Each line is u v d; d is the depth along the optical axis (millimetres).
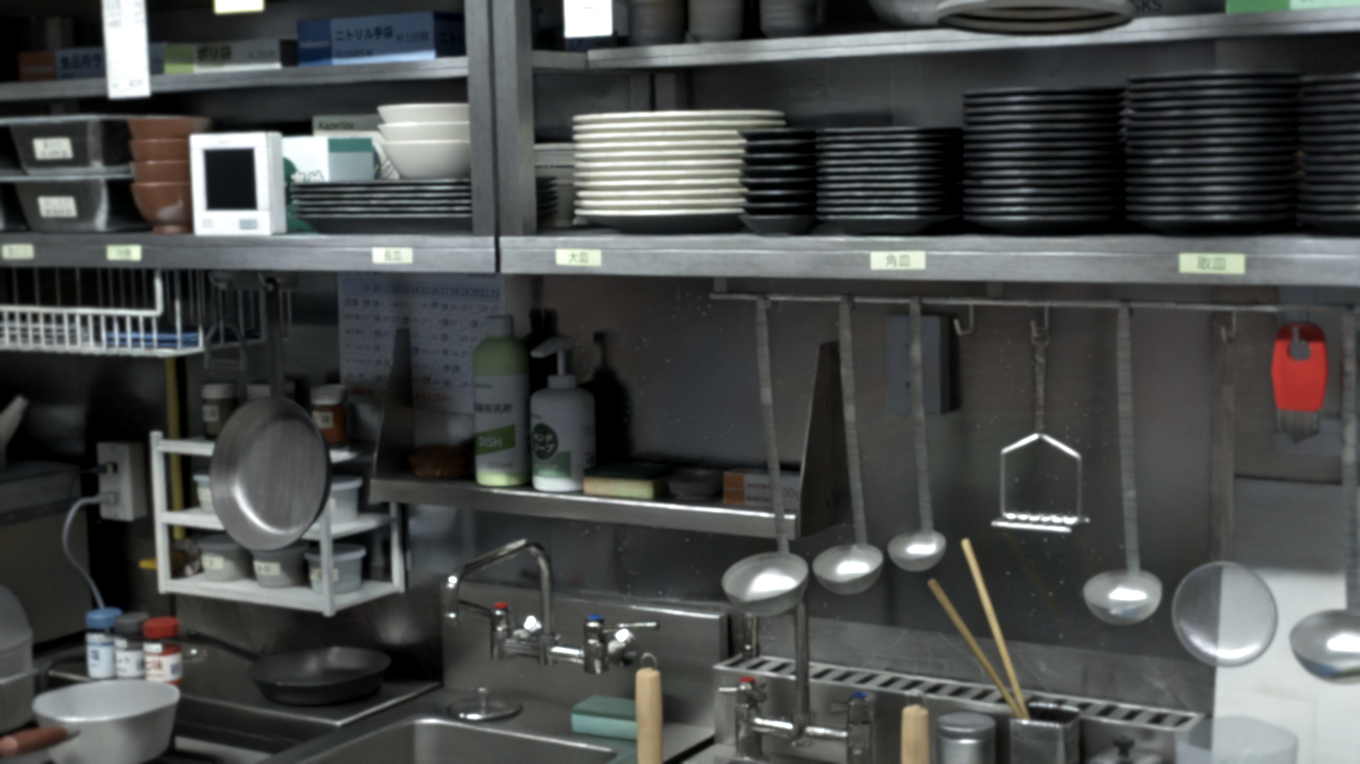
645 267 2033
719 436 2439
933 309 2267
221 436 2472
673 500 2401
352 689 2608
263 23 2757
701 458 2457
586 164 2099
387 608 2762
